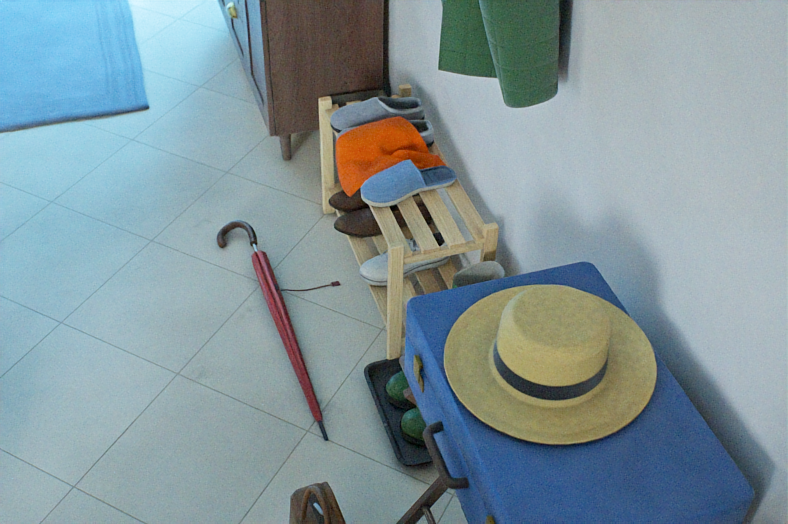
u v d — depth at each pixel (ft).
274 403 8.091
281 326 8.617
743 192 4.683
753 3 4.346
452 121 8.677
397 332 8.162
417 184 8.141
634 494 4.620
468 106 8.200
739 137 4.632
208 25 13.111
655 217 5.536
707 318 5.205
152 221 9.899
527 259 7.555
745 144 4.596
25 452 7.673
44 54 12.415
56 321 8.787
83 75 12.018
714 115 4.795
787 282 4.485
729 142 4.716
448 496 7.415
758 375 4.847
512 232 7.758
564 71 6.313
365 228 9.205
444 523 7.232
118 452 7.685
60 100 11.561
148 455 7.667
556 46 5.958
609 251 6.173
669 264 5.483
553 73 6.049
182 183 10.398
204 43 12.732
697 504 4.582
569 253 6.772
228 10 11.145
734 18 4.498
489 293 5.674
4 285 9.140
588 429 4.902
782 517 4.877
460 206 8.097
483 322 5.475
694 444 4.853
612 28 5.606
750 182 4.614
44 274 9.265
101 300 9.004
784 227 4.431
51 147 10.874
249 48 10.655
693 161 5.052
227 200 10.183
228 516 7.252
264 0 9.325
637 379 5.165
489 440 4.853
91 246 9.587
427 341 5.370
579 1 5.934
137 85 11.846
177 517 7.239
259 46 9.831
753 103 4.480
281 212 10.041
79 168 10.578
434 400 5.394
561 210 6.767
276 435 7.836
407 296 8.630
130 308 8.929
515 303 5.108
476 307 5.545
